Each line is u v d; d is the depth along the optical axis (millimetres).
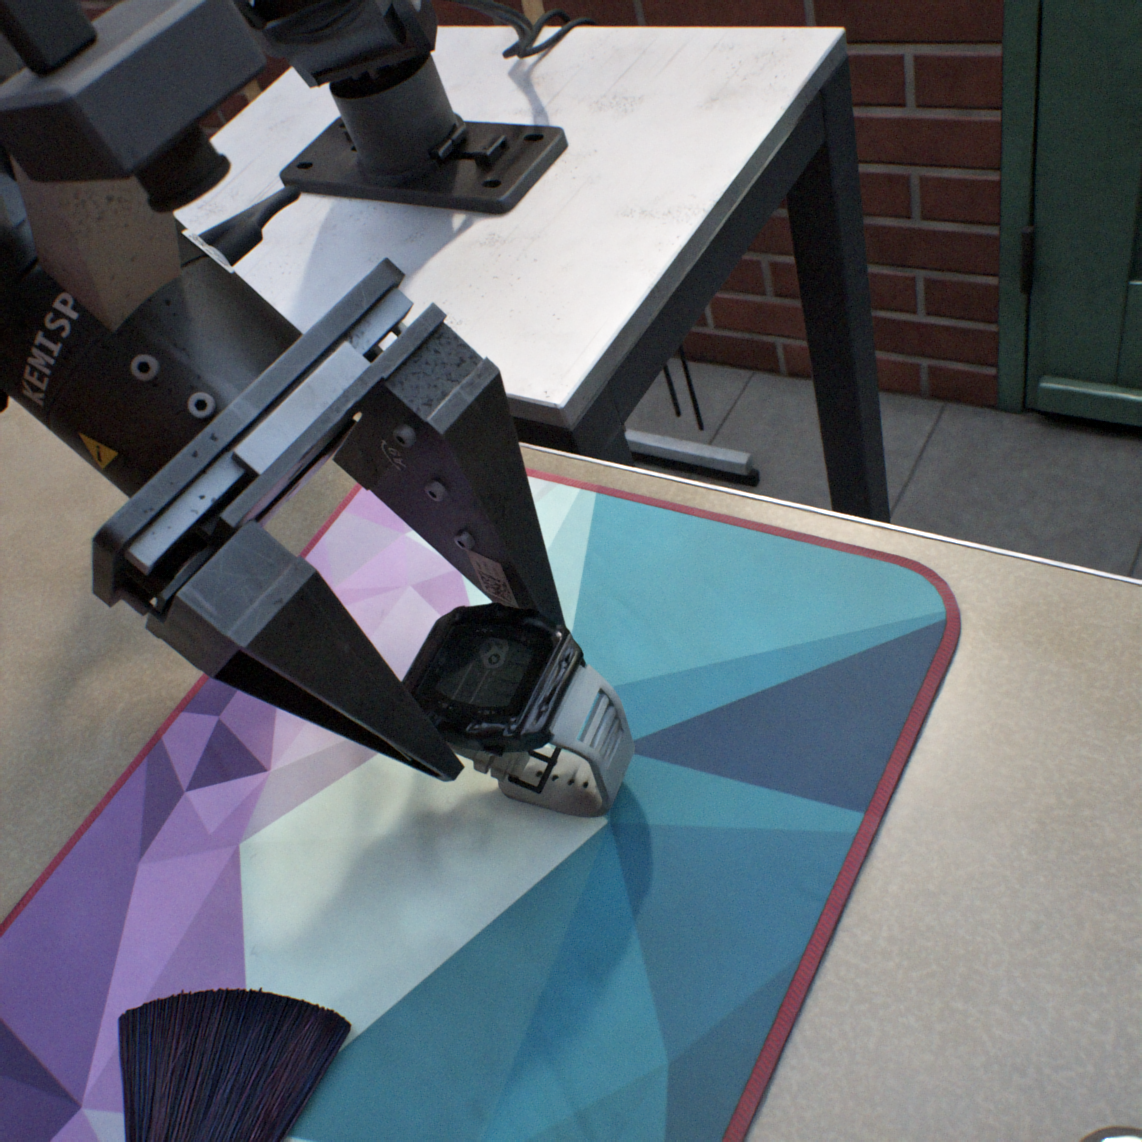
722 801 350
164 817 406
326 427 265
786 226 1489
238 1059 330
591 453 554
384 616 439
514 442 299
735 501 431
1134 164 1193
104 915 387
